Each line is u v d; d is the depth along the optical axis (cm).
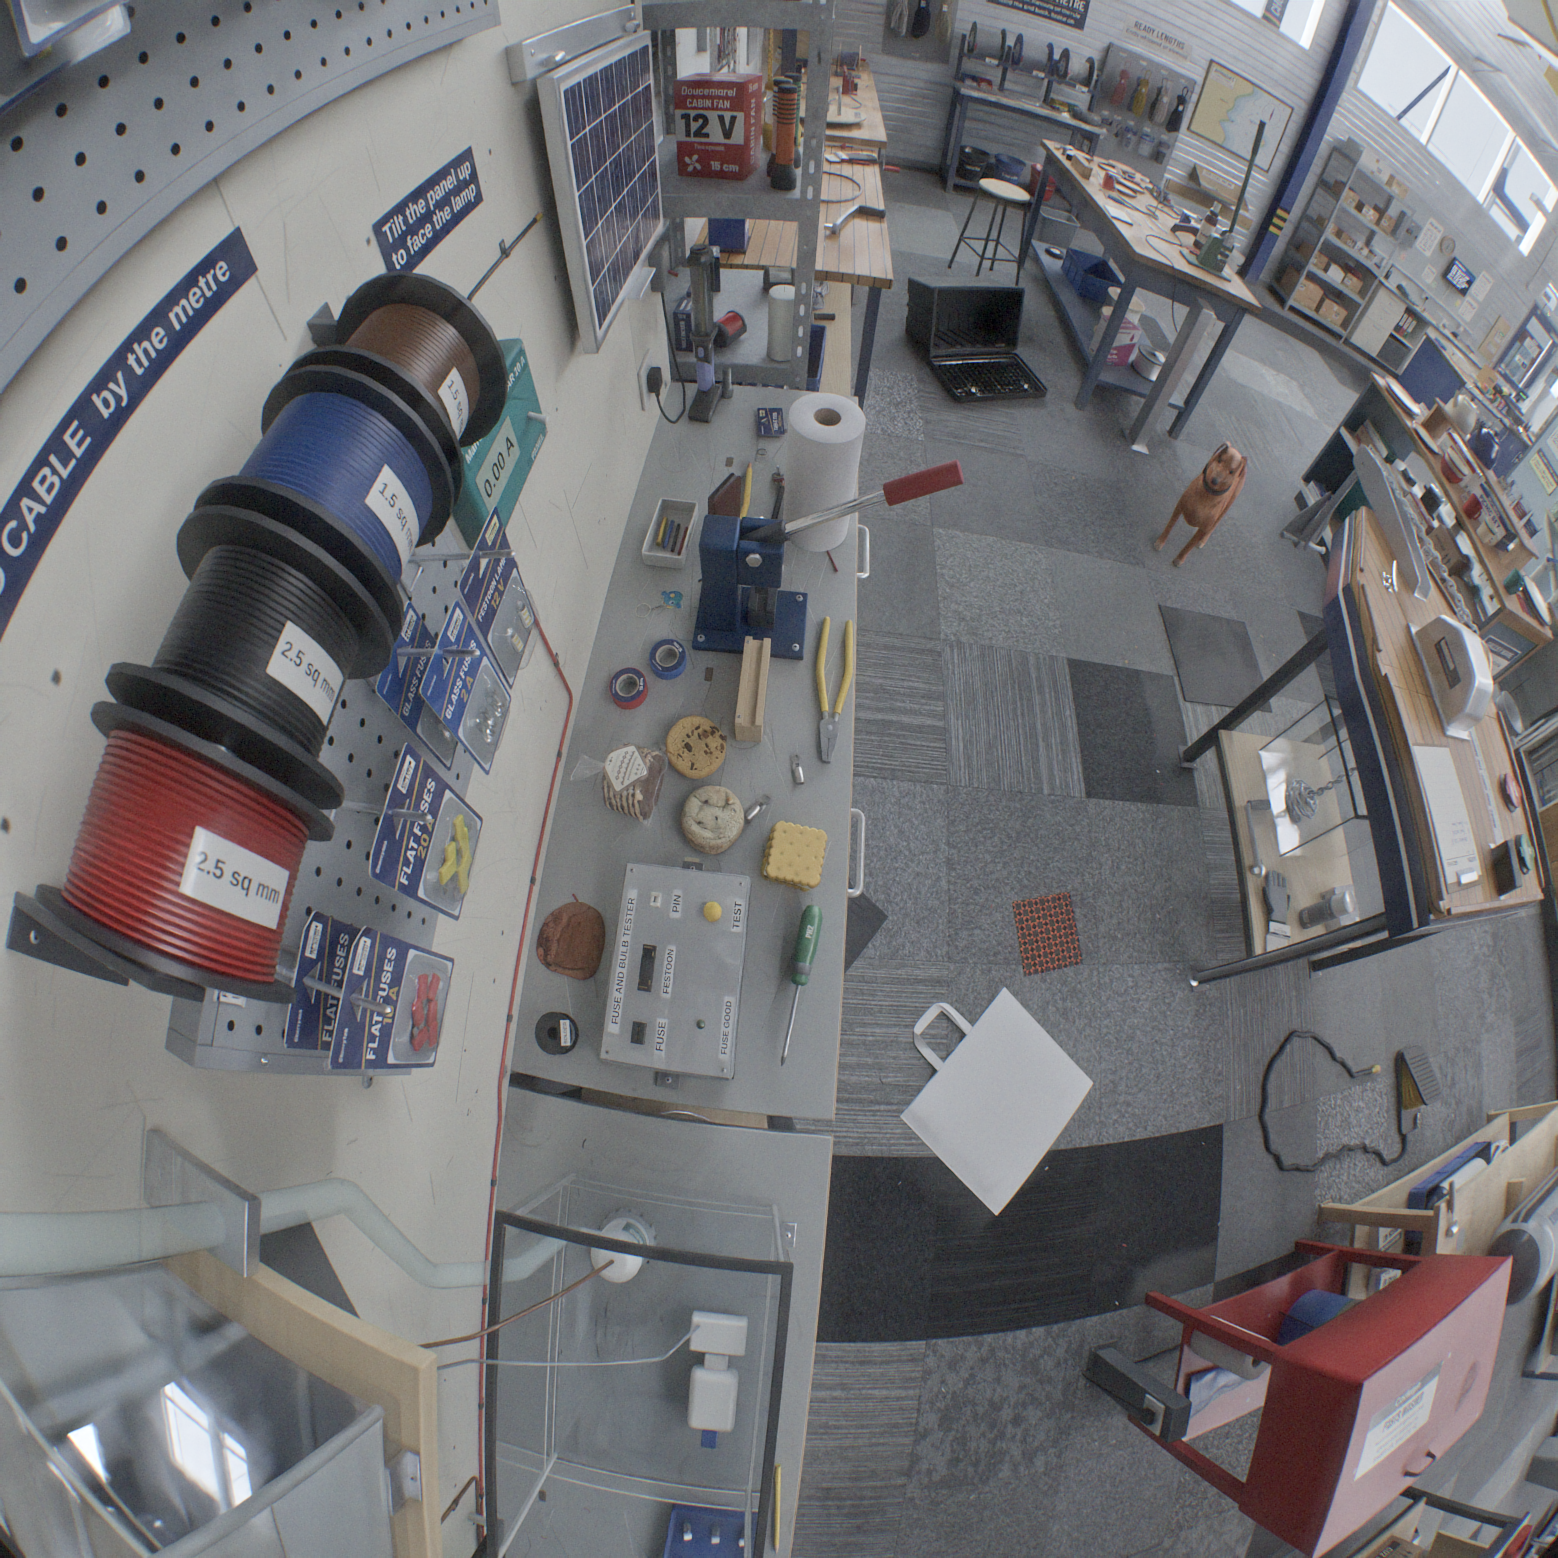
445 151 33.5
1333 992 152.6
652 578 102.7
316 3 13.3
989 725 191.2
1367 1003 149.7
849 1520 90.5
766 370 128.2
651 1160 66.5
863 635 203.3
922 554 219.7
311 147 20.7
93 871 11.6
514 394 51.1
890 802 179.3
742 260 157.2
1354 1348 50.9
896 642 202.7
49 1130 10.6
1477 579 219.1
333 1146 33.5
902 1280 124.1
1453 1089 129.0
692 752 87.8
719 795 84.7
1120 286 278.9
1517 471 192.0
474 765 59.2
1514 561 128.4
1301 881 145.5
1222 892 169.0
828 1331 117.9
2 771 11.0
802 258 103.7
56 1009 12.8
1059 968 159.5
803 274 106.8
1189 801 182.4
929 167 428.2
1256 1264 116.1
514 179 45.0
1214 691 201.1
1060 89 335.6
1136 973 158.6
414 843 32.9
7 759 11.3
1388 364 395.1
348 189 25.4
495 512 38.9
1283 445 285.8
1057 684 199.0
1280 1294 95.5
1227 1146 134.5
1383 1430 31.9
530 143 45.5
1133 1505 82.6
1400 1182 108.3
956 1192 134.1
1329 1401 44.5
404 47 21.4
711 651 97.0
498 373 29.9
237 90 12.2
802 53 222.2
